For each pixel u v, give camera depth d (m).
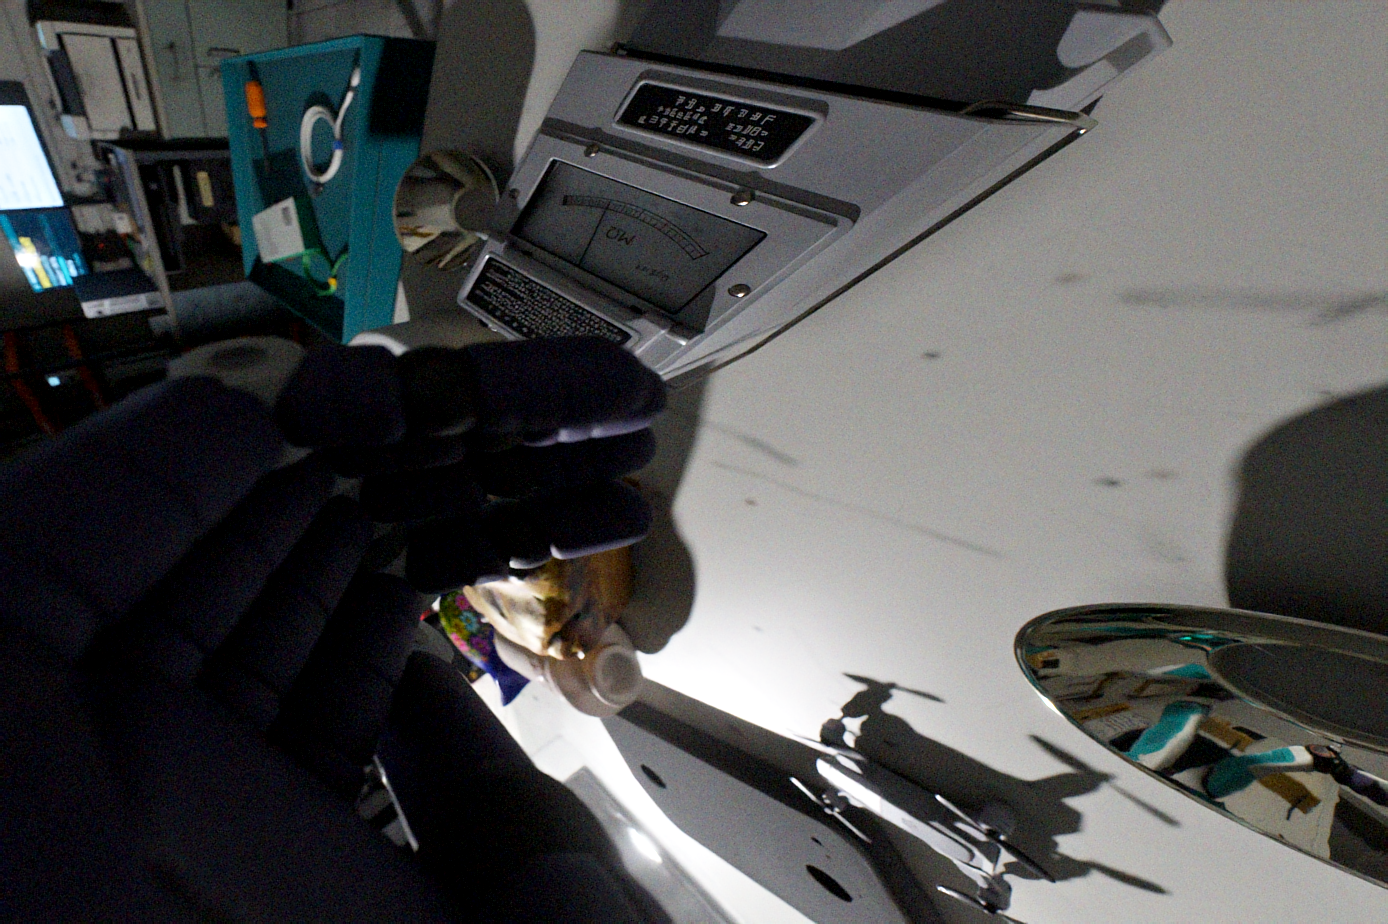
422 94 0.488
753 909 0.441
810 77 0.127
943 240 0.200
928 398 0.221
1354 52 0.129
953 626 0.245
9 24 1.747
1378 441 0.144
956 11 0.108
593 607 0.369
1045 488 0.202
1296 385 0.151
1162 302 0.165
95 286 2.098
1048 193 0.175
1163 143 0.155
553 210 0.211
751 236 0.155
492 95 0.352
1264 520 0.164
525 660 0.442
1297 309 0.147
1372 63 0.128
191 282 2.233
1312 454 0.153
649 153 0.163
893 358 0.226
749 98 0.136
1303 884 0.185
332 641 0.064
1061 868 0.245
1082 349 0.182
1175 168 0.155
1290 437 0.155
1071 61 0.104
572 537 0.069
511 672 0.543
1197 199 0.153
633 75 0.158
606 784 0.568
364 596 0.070
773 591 0.315
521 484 0.068
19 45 1.775
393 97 0.474
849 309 0.233
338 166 0.580
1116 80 0.132
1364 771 0.160
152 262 2.001
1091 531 0.196
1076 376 0.185
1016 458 0.206
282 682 0.050
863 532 0.262
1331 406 0.148
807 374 0.256
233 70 0.694
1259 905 0.196
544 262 0.212
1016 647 0.198
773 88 0.131
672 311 0.184
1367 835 0.155
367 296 0.646
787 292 0.165
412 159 0.534
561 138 0.185
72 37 1.477
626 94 0.162
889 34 0.115
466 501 0.069
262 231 0.760
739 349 0.279
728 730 0.388
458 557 0.072
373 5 1.409
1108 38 0.100
